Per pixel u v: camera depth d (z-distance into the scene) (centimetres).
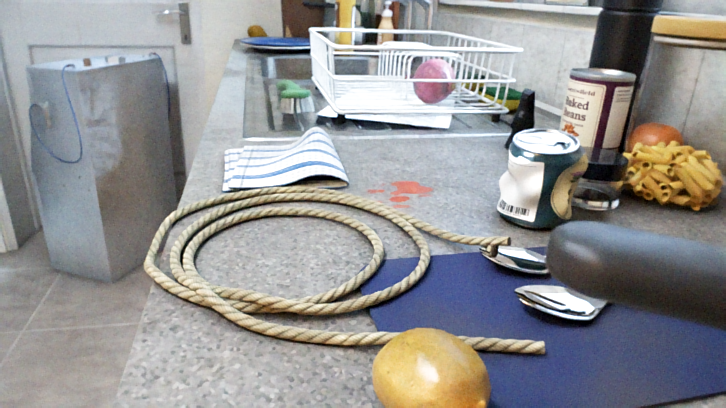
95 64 179.9
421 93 81.1
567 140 43.7
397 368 21.6
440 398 20.1
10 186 215.1
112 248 195.4
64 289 192.9
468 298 33.2
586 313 31.6
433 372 20.6
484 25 118.2
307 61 152.4
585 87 59.1
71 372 151.6
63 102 173.0
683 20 44.3
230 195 47.2
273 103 91.2
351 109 77.8
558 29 89.3
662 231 44.7
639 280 12.8
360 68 156.0
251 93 95.1
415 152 64.5
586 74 58.6
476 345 27.9
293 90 79.0
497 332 29.9
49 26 209.5
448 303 32.5
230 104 87.3
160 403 24.1
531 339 29.4
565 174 42.8
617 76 60.5
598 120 59.4
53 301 185.3
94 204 185.7
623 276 12.9
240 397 24.7
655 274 12.8
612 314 32.0
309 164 52.2
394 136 70.3
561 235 14.3
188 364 26.8
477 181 55.2
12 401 139.7
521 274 36.3
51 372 151.2
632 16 61.5
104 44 216.2
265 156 58.3
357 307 31.2
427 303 32.5
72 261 201.1
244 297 30.7
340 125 77.8
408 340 22.5
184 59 224.7
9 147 215.5
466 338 28.1
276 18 203.4
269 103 90.1
